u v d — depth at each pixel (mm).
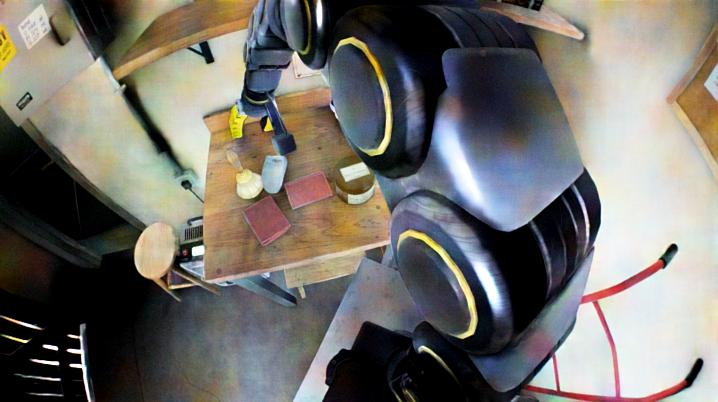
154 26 338
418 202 62
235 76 632
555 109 56
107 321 1068
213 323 1209
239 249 577
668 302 335
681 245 309
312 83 749
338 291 1361
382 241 609
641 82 351
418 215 61
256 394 1045
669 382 252
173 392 957
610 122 492
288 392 1072
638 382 375
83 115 452
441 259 56
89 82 391
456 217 52
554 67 628
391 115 55
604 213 578
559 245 51
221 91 656
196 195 957
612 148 508
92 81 395
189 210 1100
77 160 556
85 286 1021
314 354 1187
